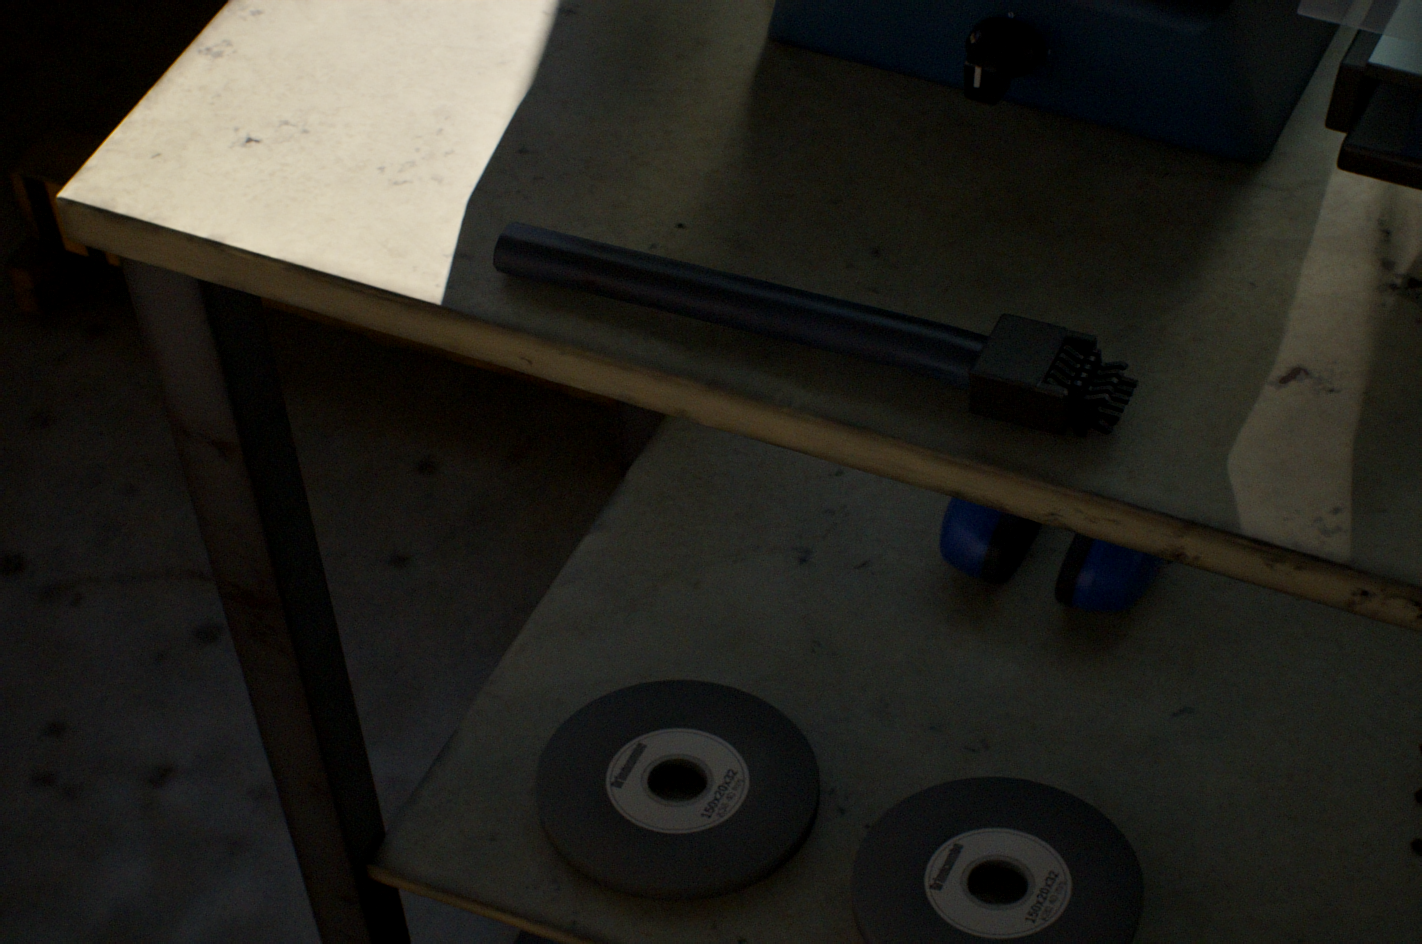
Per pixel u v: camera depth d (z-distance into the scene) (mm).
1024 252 1164
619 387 1146
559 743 1724
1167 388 1121
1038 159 1195
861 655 1784
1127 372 1126
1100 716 1756
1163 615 1801
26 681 2382
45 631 2412
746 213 1178
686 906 1679
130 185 1189
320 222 1176
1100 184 1186
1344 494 1089
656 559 1829
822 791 1725
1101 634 1793
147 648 2401
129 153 1200
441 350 2487
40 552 2461
